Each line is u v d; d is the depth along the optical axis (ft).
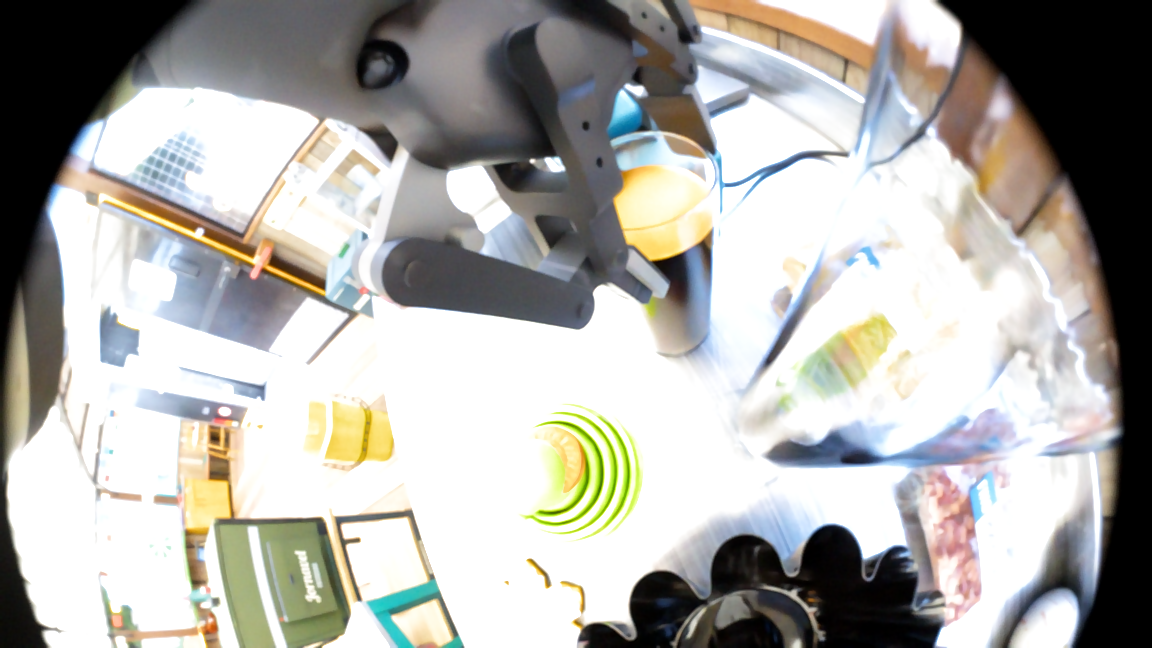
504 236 1.011
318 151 3.304
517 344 0.910
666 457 0.702
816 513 0.545
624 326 0.788
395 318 1.187
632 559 0.695
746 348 0.660
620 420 0.749
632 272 0.320
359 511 5.454
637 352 0.765
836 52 0.308
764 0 0.312
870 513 0.487
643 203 0.383
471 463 0.913
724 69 0.705
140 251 1.796
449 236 0.172
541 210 0.240
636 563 0.689
